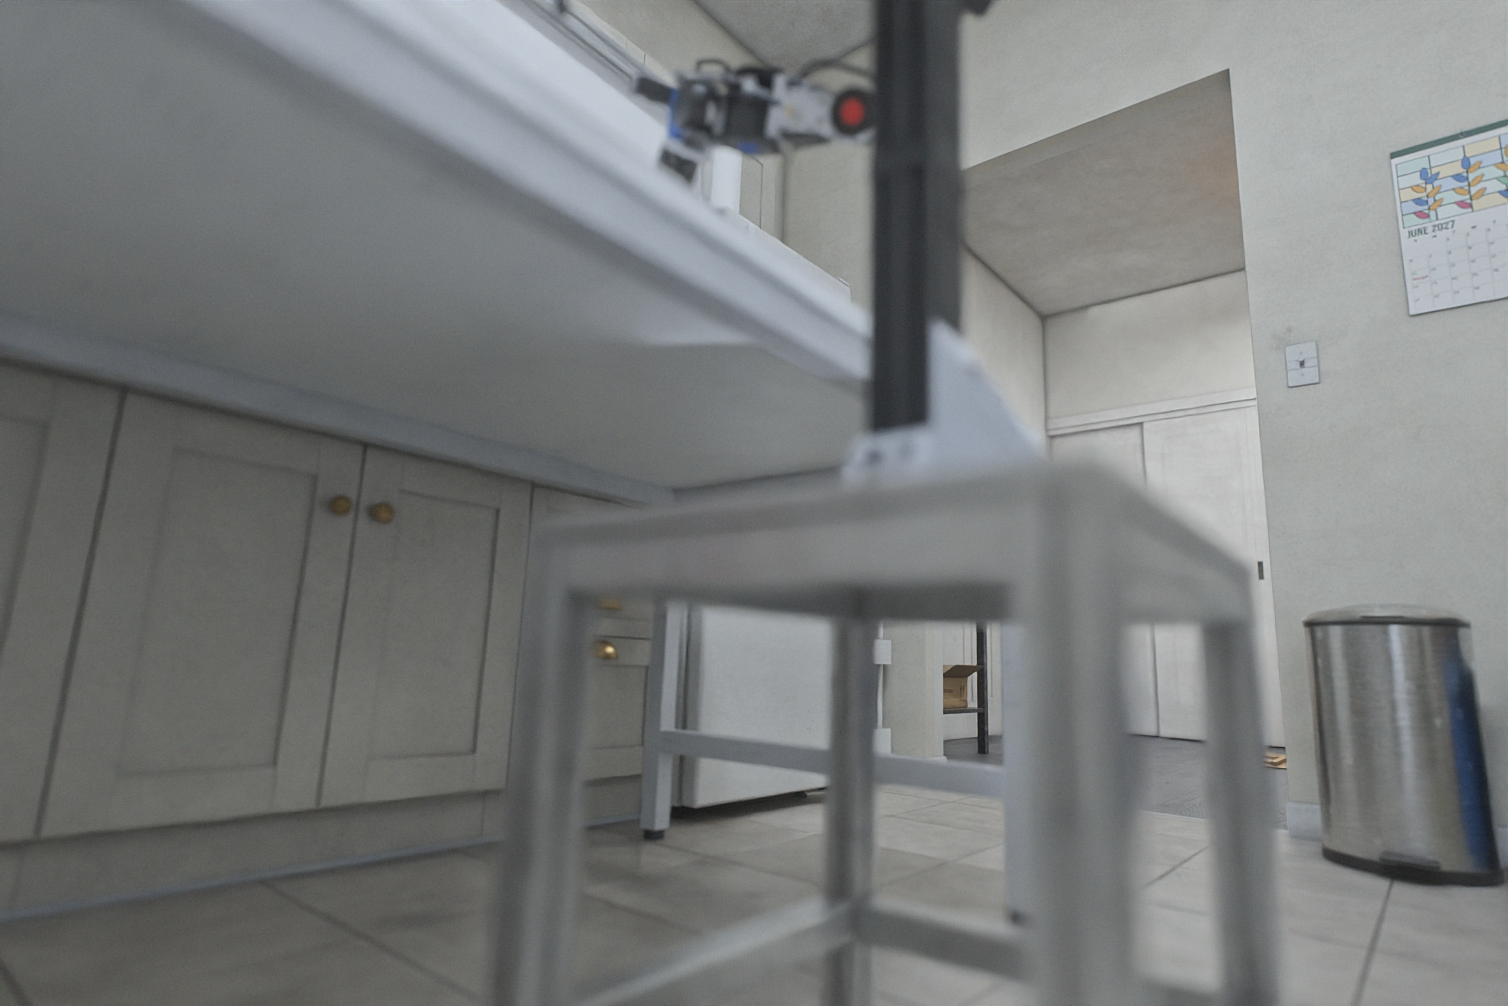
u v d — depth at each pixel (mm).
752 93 982
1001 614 781
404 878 1337
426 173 640
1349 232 2130
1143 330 5389
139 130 600
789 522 450
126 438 1168
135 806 1137
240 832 1287
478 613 1578
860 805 843
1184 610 530
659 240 675
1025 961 333
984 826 1969
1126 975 313
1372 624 1696
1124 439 5389
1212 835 642
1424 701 1633
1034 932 332
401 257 780
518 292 847
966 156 2938
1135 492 392
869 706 877
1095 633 338
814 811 2078
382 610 1427
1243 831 636
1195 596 494
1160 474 5175
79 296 900
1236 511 4864
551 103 581
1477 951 1179
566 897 548
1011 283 5372
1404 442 1980
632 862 1498
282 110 571
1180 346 5221
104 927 1061
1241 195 2316
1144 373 5338
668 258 681
